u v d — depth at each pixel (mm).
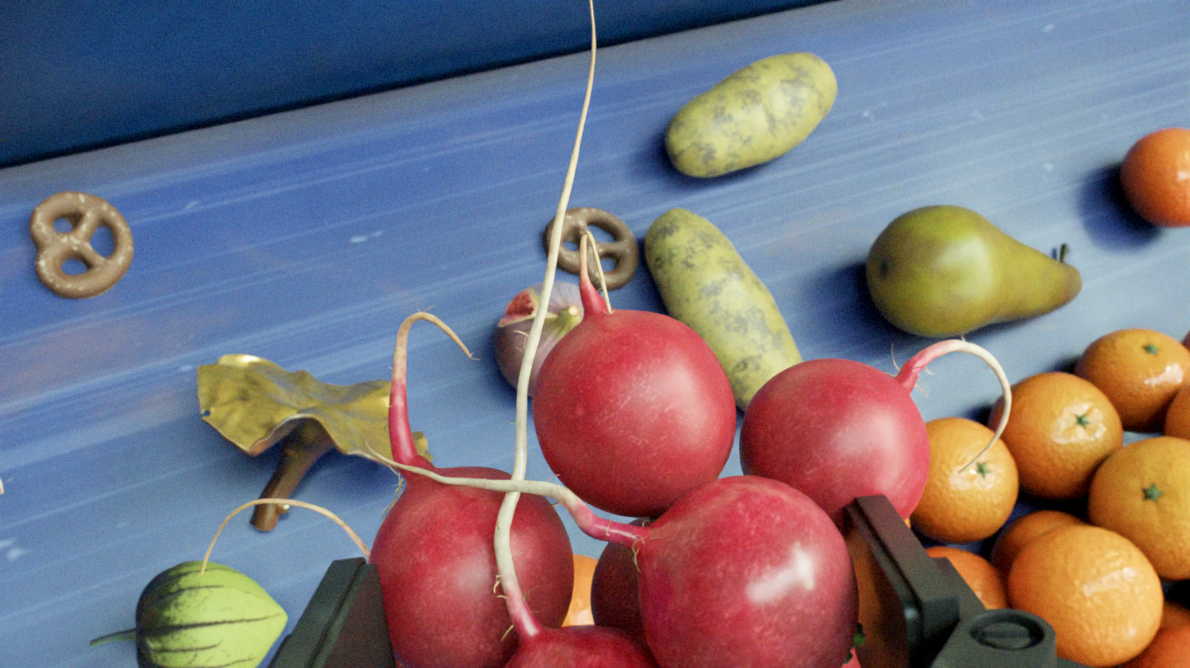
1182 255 560
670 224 448
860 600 173
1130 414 473
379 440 367
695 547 156
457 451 416
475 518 183
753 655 150
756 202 498
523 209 463
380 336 424
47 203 400
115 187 417
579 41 505
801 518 158
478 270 446
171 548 375
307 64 434
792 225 498
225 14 385
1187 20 630
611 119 492
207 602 332
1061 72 585
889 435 178
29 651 352
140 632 330
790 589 151
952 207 460
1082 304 529
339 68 446
